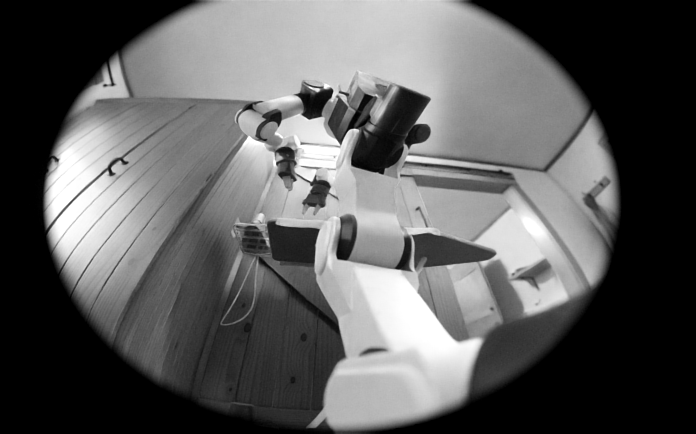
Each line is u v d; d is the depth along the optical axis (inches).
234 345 36.13
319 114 37.83
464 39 61.93
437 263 43.00
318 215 61.38
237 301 42.13
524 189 85.48
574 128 81.77
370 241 18.68
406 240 19.73
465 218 130.11
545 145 89.67
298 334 38.77
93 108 56.20
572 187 84.98
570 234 68.05
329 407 8.89
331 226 19.72
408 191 73.22
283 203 63.63
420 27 60.44
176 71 71.56
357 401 7.37
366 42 64.84
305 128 89.11
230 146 44.31
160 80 73.75
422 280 49.33
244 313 40.57
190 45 64.99
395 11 57.34
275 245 39.33
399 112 22.61
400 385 5.95
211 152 42.12
